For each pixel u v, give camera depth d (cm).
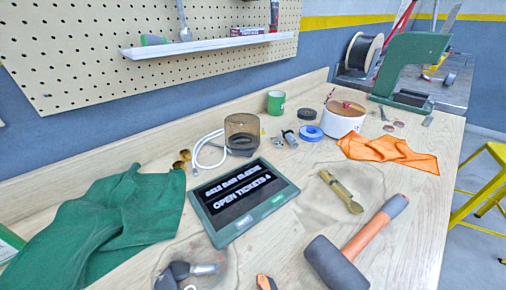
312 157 62.2
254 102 83.7
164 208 45.7
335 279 30.1
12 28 31.9
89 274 34.3
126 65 45.2
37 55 35.0
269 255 37.4
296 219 43.8
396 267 35.8
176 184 51.9
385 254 37.6
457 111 97.1
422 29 237.3
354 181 53.5
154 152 59.7
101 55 41.3
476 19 205.2
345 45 129.7
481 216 141.0
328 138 71.4
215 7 54.4
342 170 57.2
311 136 68.4
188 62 55.4
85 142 47.6
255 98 83.1
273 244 39.1
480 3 199.4
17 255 35.8
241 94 79.1
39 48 34.8
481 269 114.3
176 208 45.8
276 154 63.4
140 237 37.3
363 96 106.4
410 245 39.1
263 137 71.7
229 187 49.4
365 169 57.7
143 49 38.1
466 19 210.0
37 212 44.9
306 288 33.0
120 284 33.3
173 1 46.6
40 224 42.4
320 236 35.0
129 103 51.0
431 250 38.3
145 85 49.8
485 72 215.3
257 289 32.8
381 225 39.9
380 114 88.1
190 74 57.3
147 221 42.1
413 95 89.5
